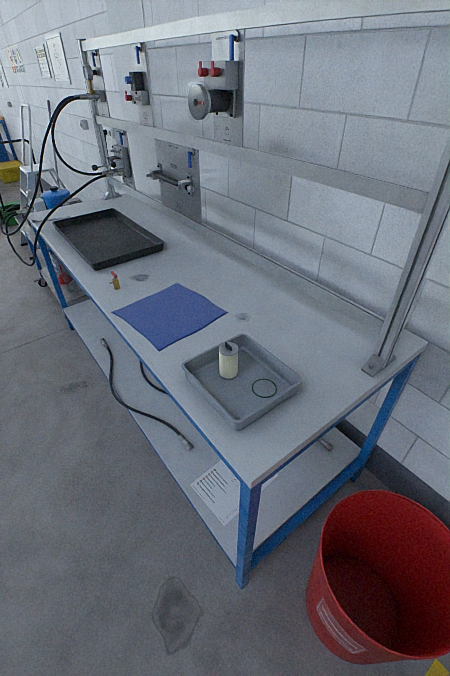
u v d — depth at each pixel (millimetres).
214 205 1748
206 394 795
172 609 1169
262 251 1585
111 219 1811
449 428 1145
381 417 1238
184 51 1466
